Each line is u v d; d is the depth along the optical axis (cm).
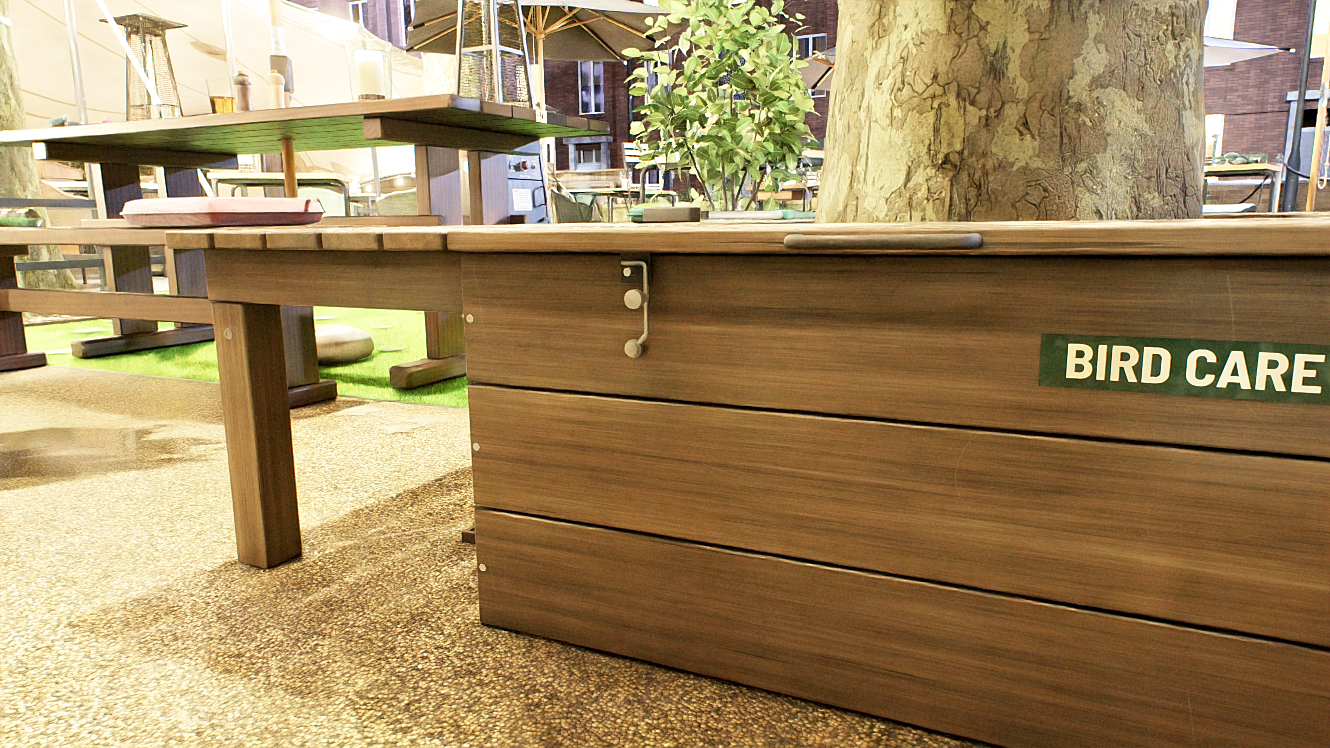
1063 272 68.3
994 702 76.2
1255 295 63.1
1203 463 66.2
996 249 67.8
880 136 135.6
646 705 84.6
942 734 79.4
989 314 71.2
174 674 91.9
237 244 105.4
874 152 136.9
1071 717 73.6
